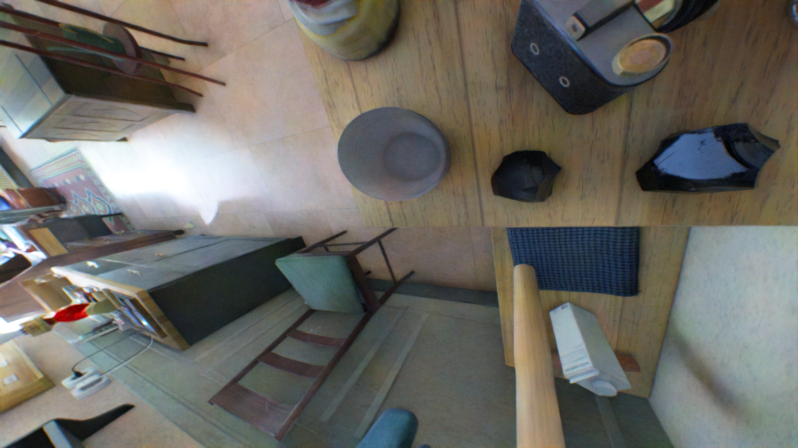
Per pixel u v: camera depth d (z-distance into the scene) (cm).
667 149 14.1
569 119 16.5
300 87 111.3
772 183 14.1
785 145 13.3
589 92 12.2
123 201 255.5
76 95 107.2
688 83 13.7
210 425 67.9
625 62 10.0
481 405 65.4
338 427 64.2
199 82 135.4
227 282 117.9
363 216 27.8
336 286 89.8
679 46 13.2
